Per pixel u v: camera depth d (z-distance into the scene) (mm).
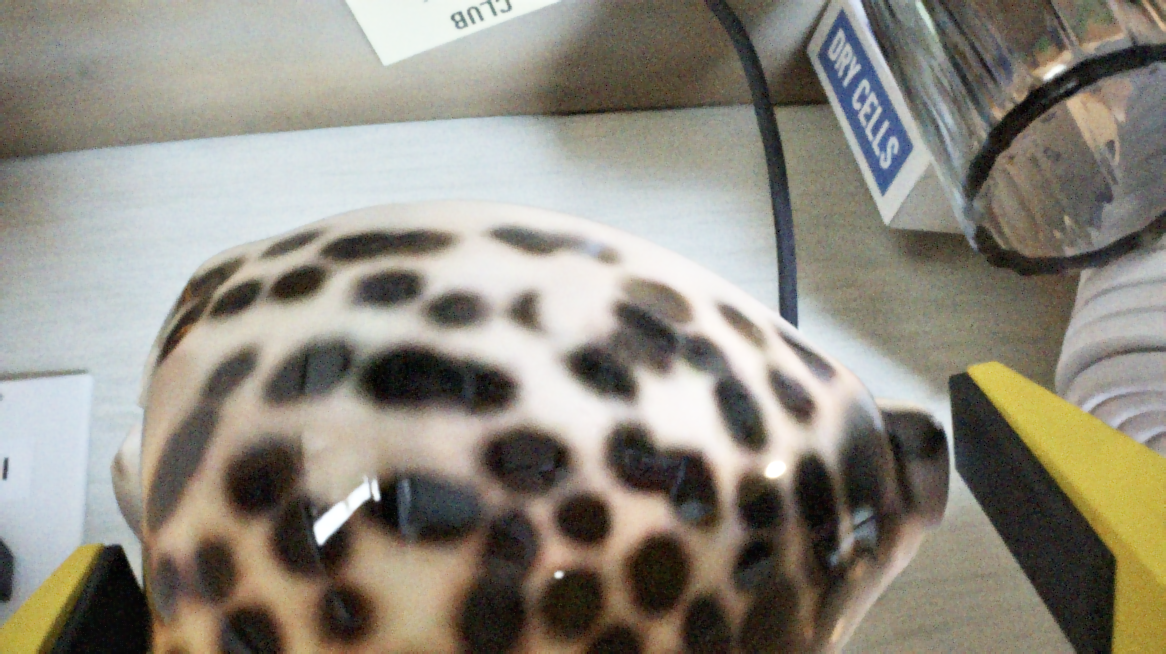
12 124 453
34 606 99
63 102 451
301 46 455
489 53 476
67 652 93
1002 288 476
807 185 501
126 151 480
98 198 462
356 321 85
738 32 391
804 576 93
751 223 485
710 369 90
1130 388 313
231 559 81
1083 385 334
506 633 79
